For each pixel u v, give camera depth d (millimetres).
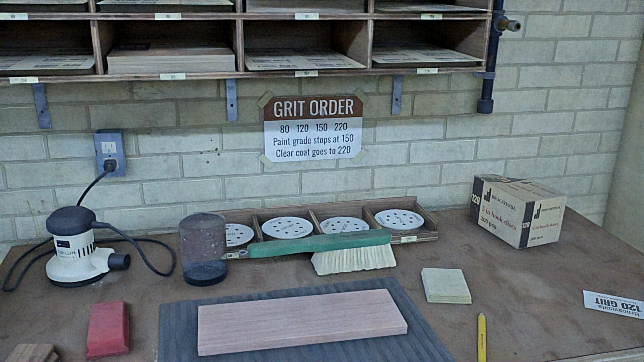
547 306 1135
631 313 1113
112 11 974
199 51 1086
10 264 1256
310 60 1151
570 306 1136
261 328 1009
